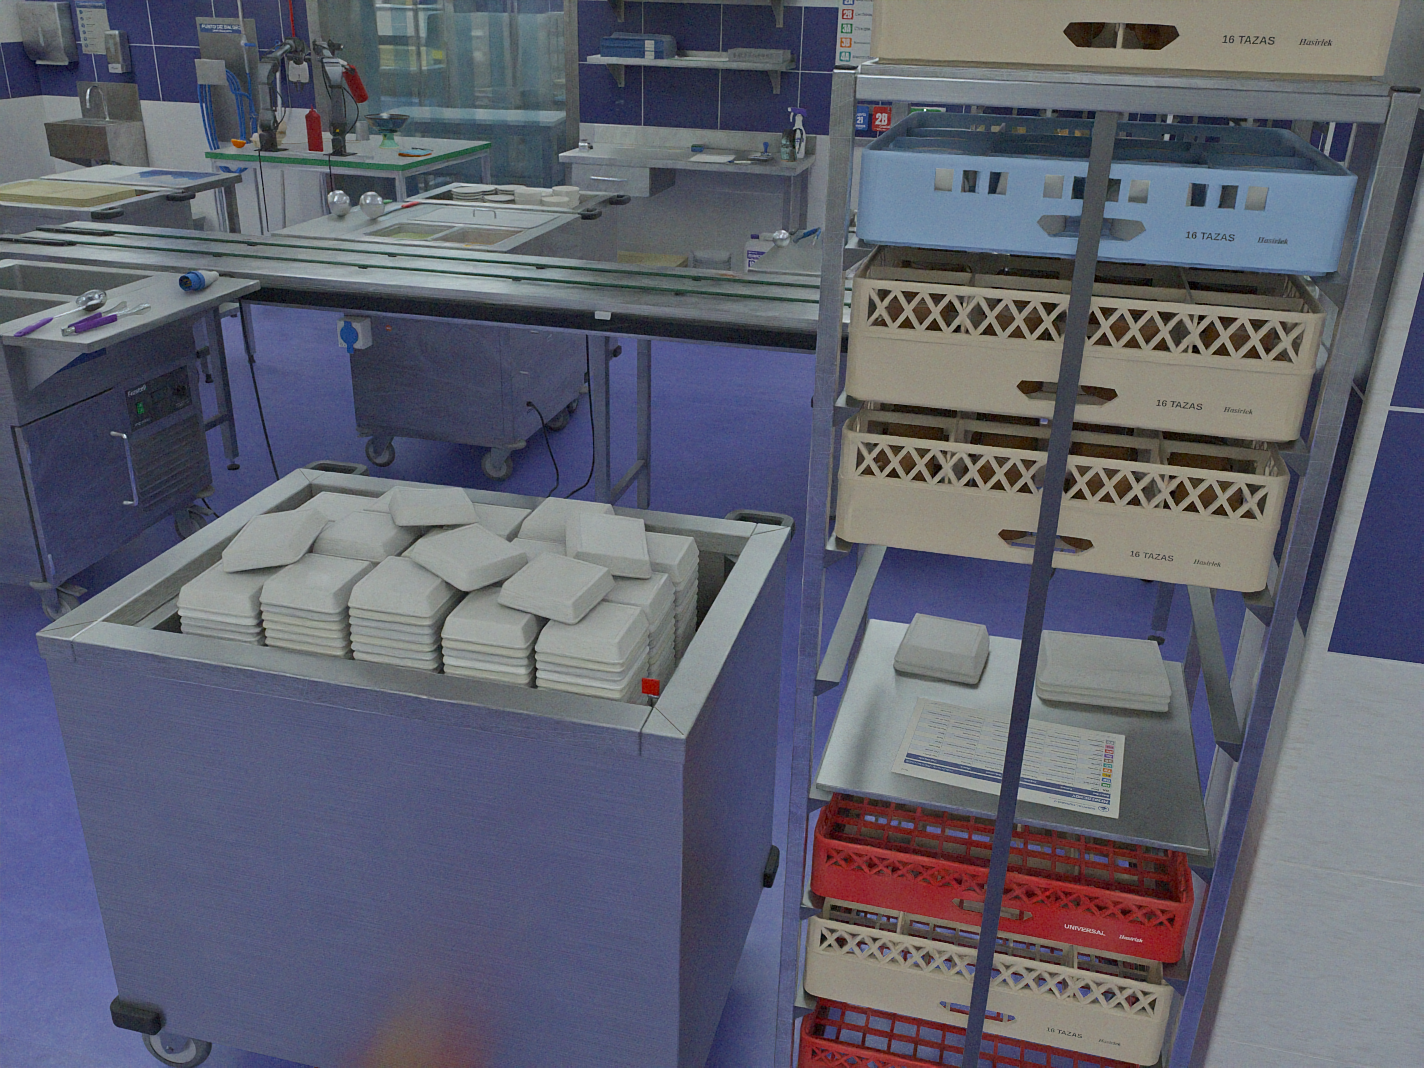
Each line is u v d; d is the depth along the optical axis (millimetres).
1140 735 1816
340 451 5109
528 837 1729
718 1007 2111
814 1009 1819
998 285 1499
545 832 1718
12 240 4328
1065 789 1688
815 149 7022
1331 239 1273
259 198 7691
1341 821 1713
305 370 6132
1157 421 1387
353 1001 1947
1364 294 1264
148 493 3907
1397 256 1457
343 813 1797
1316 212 1266
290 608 1851
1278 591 1405
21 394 3347
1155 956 1657
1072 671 1884
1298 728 1673
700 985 1924
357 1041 1981
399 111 8703
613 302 3726
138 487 3865
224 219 6827
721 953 2074
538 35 11163
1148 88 1243
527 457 5094
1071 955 1812
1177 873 1743
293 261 4122
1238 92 1224
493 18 11236
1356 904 1756
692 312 3677
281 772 1796
